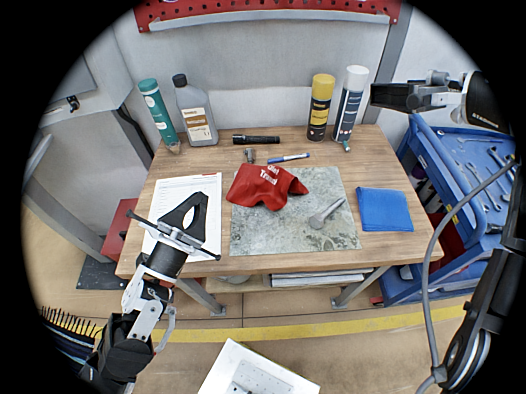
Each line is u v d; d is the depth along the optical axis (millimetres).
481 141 843
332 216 608
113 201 1164
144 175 1021
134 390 1035
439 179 702
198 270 530
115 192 1104
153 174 711
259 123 835
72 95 514
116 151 888
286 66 665
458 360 138
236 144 786
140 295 302
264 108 784
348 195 652
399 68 669
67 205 1159
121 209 1022
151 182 692
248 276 1116
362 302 1297
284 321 1248
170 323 335
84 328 1201
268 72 678
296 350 1164
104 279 1370
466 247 597
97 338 1175
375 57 642
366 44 610
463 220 608
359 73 579
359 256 545
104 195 1116
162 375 1088
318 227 571
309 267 541
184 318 1258
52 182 992
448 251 905
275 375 718
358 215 612
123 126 792
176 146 734
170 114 775
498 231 569
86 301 1296
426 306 174
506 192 670
